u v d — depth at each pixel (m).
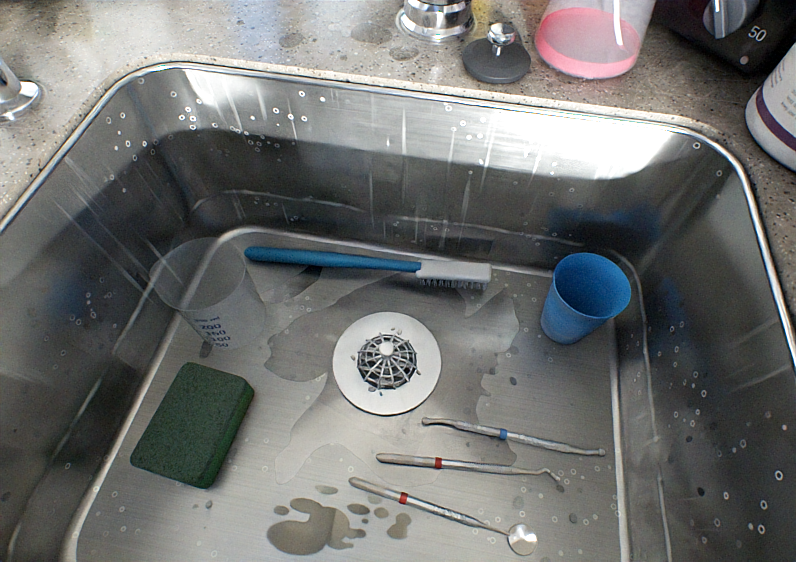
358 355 0.452
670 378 0.354
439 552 0.366
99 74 0.344
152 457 0.370
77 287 0.342
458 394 0.434
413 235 0.495
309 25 0.383
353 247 0.521
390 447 0.408
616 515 0.382
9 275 0.288
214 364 0.445
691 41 0.380
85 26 0.377
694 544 0.294
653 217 0.397
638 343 0.414
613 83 0.349
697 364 0.325
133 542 0.366
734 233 0.311
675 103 0.338
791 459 0.234
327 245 0.521
